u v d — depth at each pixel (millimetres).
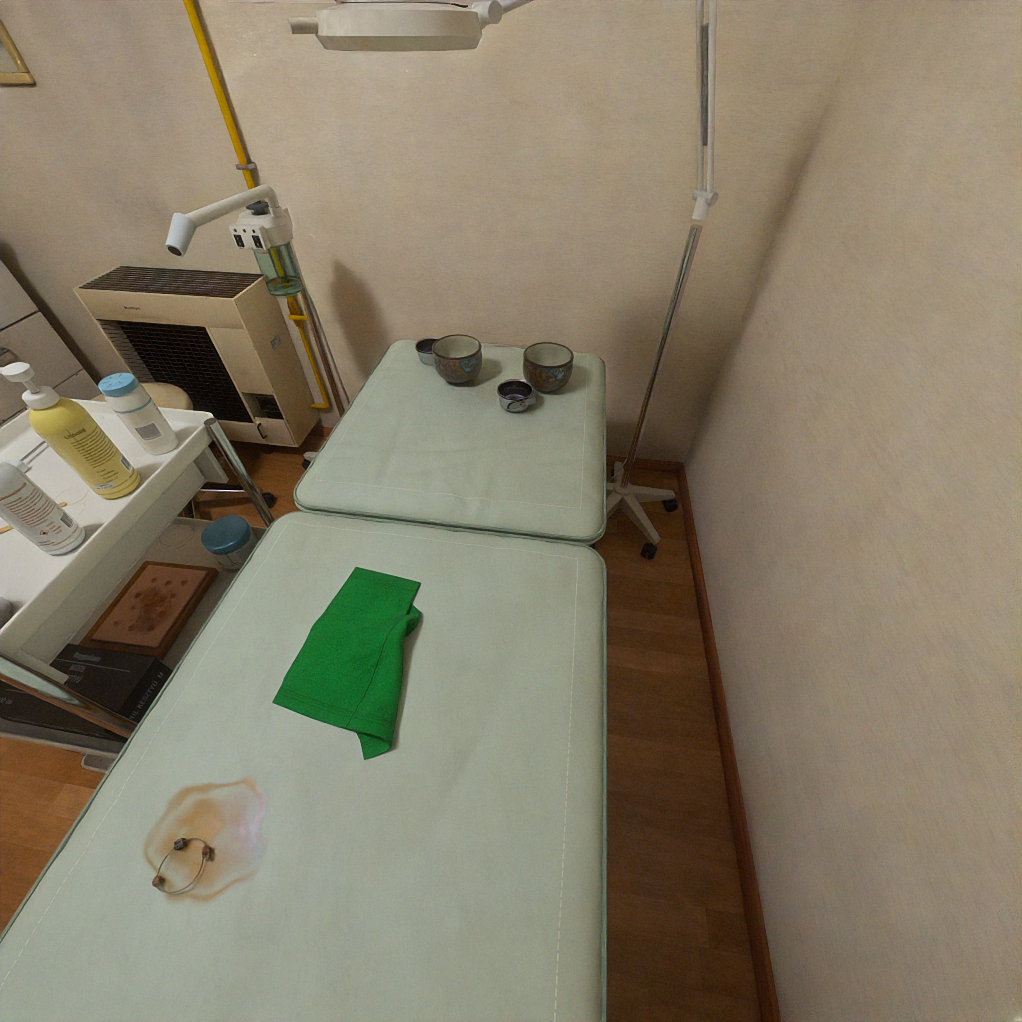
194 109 1210
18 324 1580
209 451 775
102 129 1275
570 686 601
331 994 409
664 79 1035
